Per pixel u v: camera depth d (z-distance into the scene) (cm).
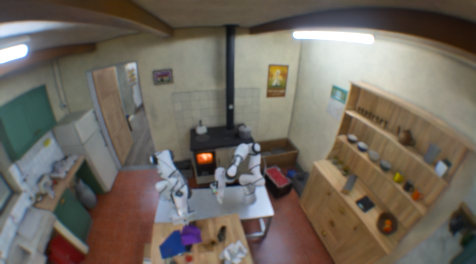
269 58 252.1
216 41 219.8
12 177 57.4
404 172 103.6
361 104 155.3
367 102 146.6
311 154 264.4
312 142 259.6
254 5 92.3
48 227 73.0
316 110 241.9
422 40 33.5
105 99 243.1
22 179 72.4
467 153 38.8
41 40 49.2
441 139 66.6
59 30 53.0
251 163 161.3
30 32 28.7
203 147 228.1
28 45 40.6
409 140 92.0
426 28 28.0
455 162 51.7
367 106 147.3
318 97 233.3
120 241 155.8
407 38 41.8
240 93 268.3
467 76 36.6
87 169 190.5
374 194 138.1
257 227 203.1
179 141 282.5
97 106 216.9
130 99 498.4
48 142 135.5
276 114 307.8
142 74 212.4
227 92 243.3
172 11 98.9
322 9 78.5
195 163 236.5
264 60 251.8
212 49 224.2
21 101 72.1
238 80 257.8
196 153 228.4
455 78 48.4
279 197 250.9
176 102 247.2
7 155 54.8
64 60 153.4
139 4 66.6
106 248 139.2
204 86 248.4
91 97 201.6
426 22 26.9
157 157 122.9
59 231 89.2
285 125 326.3
